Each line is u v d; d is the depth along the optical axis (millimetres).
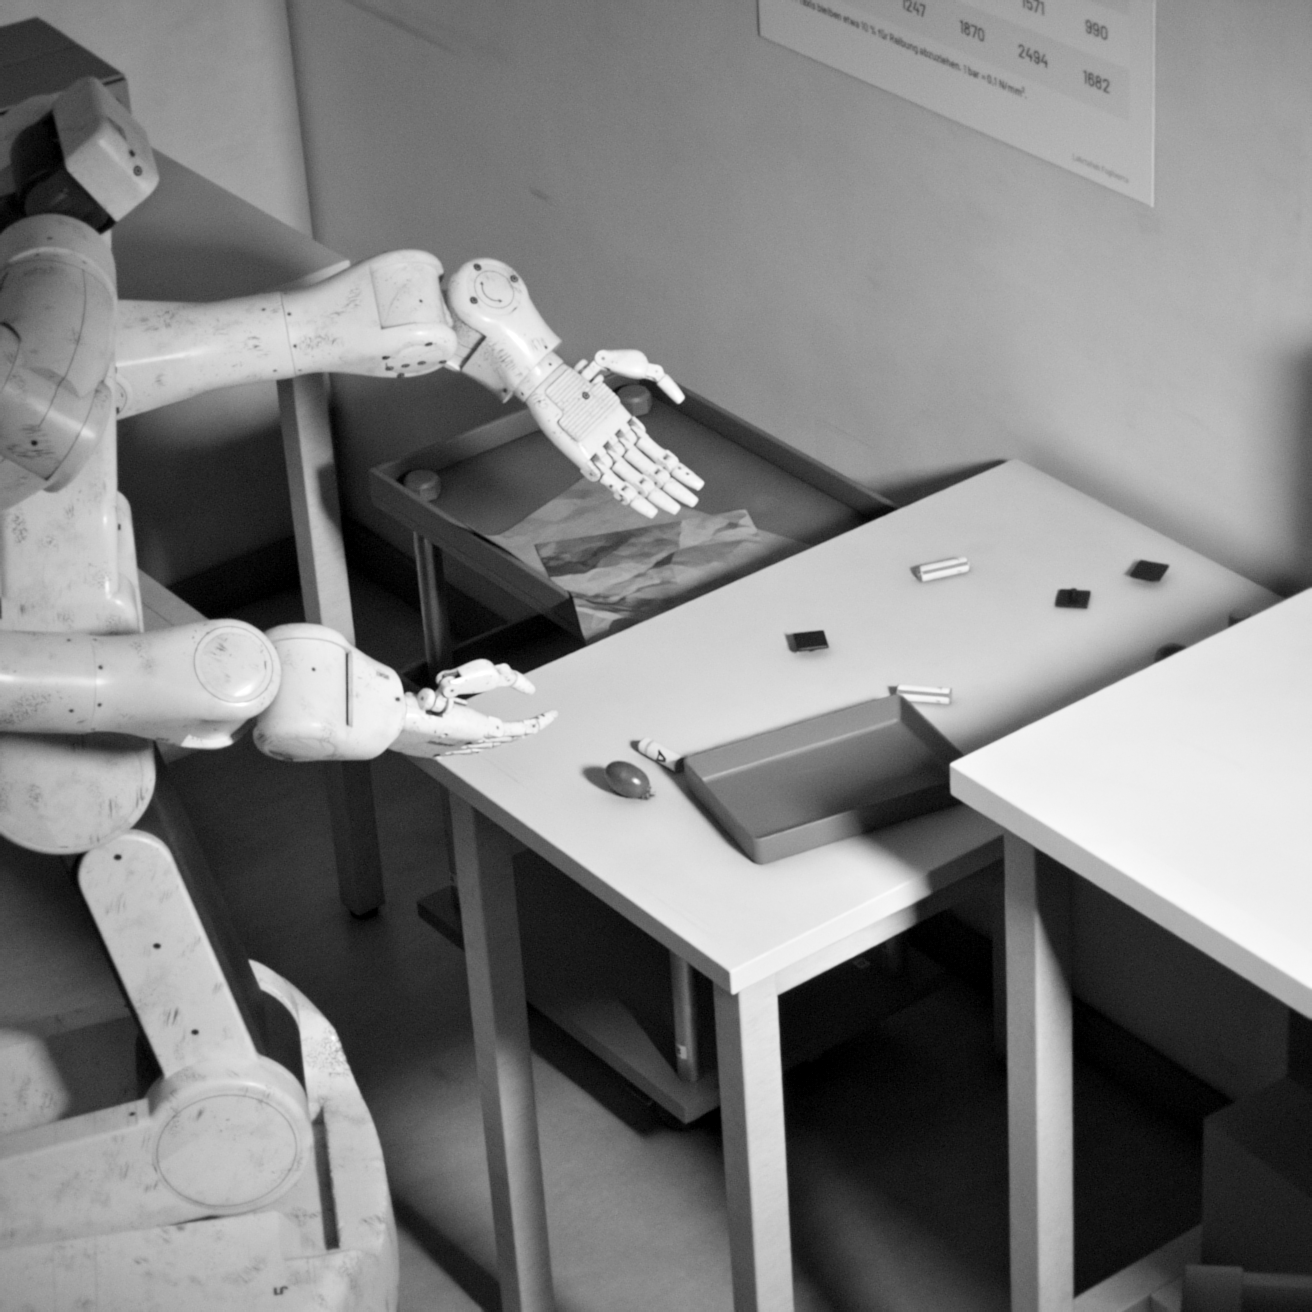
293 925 4493
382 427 5016
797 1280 3898
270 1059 3437
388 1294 3509
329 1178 3609
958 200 3823
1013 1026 3179
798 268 4097
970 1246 3927
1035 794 3014
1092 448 3790
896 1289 3877
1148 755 3052
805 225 4057
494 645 4218
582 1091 4188
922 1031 4243
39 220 2975
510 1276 3798
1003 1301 3852
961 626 3589
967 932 4279
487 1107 3698
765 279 4156
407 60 4618
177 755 4386
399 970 4403
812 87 3957
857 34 3855
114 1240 3429
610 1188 4043
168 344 3463
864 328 4037
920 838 3291
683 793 3374
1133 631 3562
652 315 4372
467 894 3565
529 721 3229
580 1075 4213
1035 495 3795
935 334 3937
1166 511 3730
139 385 3470
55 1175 3411
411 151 4690
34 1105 3573
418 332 3473
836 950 3276
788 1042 4040
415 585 5076
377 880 4474
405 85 4644
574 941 4221
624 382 4185
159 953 3348
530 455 4088
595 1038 4067
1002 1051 4156
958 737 3425
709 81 4107
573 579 3849
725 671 3546
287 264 4057
